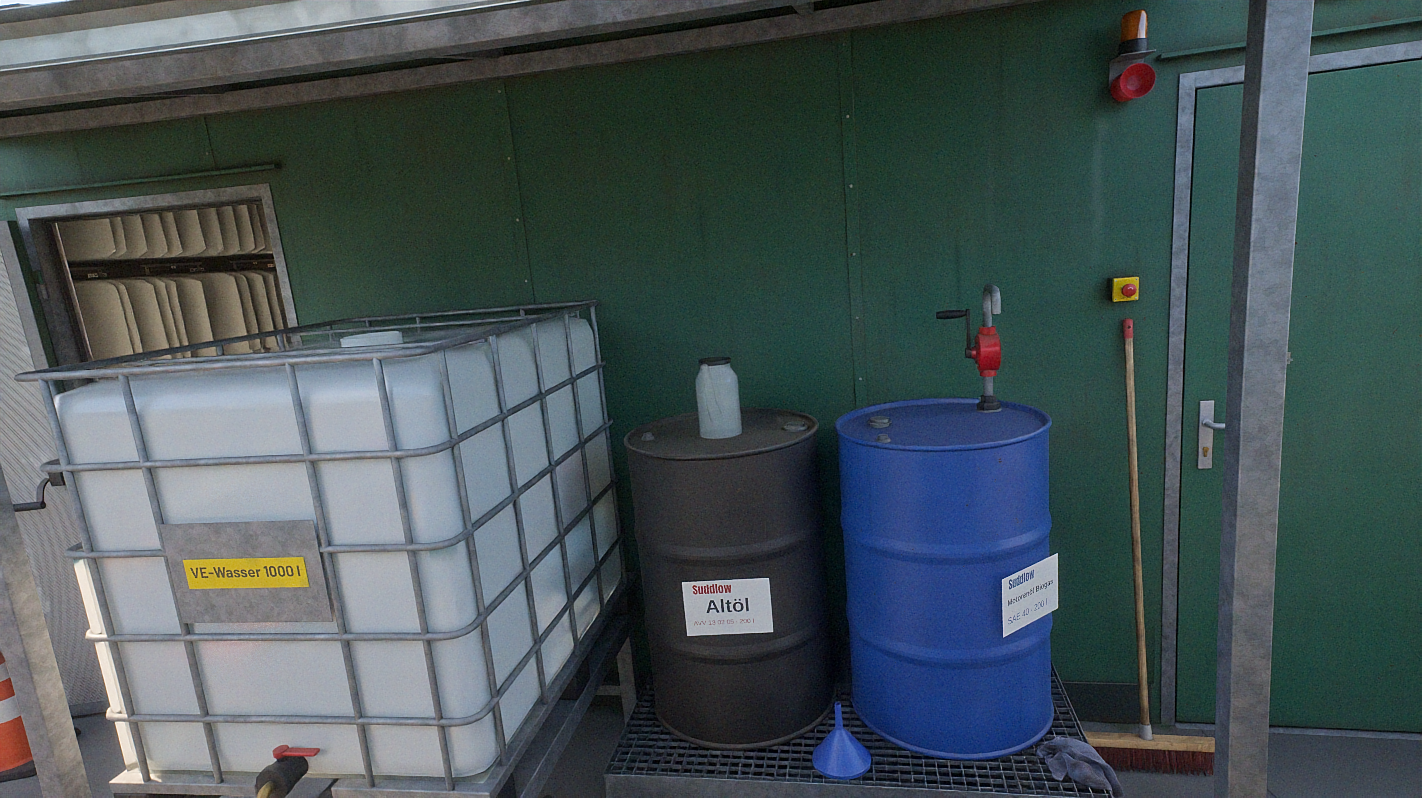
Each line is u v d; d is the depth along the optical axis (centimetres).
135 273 428.4
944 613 208.8
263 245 442.5
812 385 273.1
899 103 248.9
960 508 201.9
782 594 222.4
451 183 280.6
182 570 182.7
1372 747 259.0
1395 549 251.6
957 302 258.6
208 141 293.4
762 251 266.3
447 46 140.6
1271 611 136.5
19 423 321.5
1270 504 132.8
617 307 279.6
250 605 181.6
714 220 266.9
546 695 214.2
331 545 175.5
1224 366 248.5
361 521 174.2
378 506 172.6
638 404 286.1
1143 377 253.6
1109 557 267.8
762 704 226.2
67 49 139.9
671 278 273.8
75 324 327.3
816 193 259.1
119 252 361.5
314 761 191.1
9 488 326.1
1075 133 242.0
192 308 401.7
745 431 239.2
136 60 151.3
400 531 173.0
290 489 175.6
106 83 153.4
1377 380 242.2
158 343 379.4
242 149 292.0
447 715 181.5
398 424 167.6
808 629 229.8
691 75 258.2
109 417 179.8
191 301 401.0
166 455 179.3
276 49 145.9
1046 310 254.3
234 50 147.4
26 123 300.1
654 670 243.8
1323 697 265.2
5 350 315.7
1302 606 260.1
